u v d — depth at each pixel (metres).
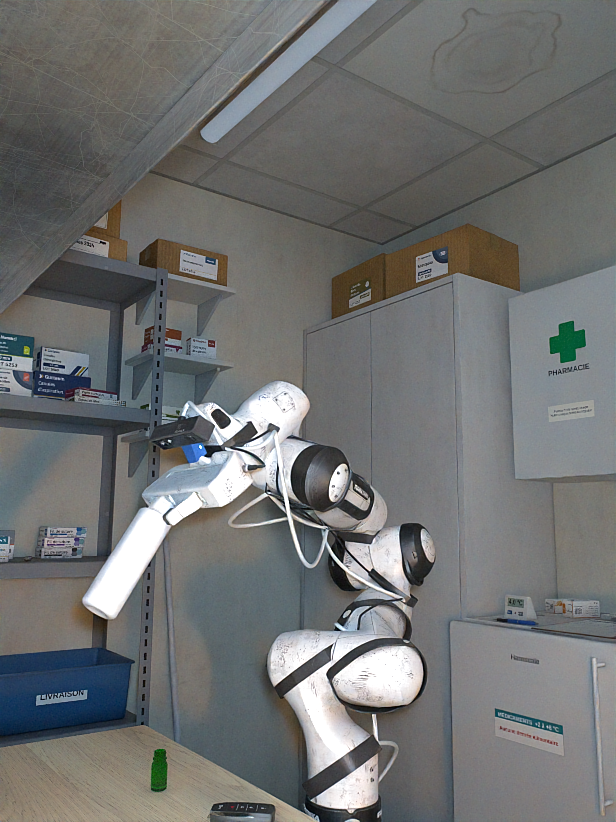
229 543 2.758
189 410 1.063
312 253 3.185
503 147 2.556
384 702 1.090
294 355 3.055
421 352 2.485
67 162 0.407
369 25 1.948
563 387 2.243
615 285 2.134
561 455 2.224
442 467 2.350
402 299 2.596
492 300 2.471
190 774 1.048
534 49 2.039
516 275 2.654
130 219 2.688
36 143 0.387
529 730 1.836
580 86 2.206
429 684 2.298
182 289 2.620
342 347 2.853
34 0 0.282
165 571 2.499
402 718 2.379
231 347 2.876
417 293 2.533
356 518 1.256
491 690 1.945
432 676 2.291
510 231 2.813
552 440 2.256
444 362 2.391
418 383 2.482
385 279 2.867
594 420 2.144
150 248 2.575
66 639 2.360
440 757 2.230
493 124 2.417
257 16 0.290
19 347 2.078
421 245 2.658
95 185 0.434
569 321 2.250
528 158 2.630
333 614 2.727
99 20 0.293
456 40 2.005
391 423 2.573
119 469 2.539
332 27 1.882
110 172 0.418
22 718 1.935
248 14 0.288
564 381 2.243
